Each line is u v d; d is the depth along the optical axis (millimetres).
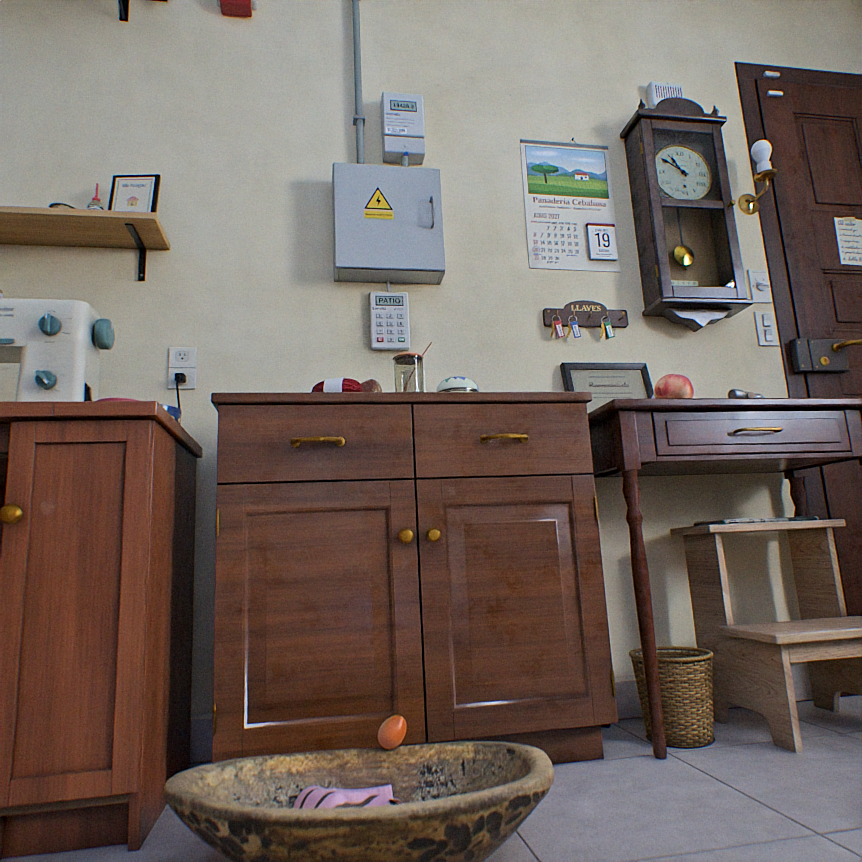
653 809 1129
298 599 1319
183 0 1938
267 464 1362
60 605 1108
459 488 1425
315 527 1356
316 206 1879
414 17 2071
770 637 1422
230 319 1767
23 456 1138
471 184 1984
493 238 1959
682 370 1982
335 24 2014
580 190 2046
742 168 2180
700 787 1220
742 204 2138
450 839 849
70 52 1841
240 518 1330
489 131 2034
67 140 1788
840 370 2037
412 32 2058
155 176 1716
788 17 2356
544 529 1441
